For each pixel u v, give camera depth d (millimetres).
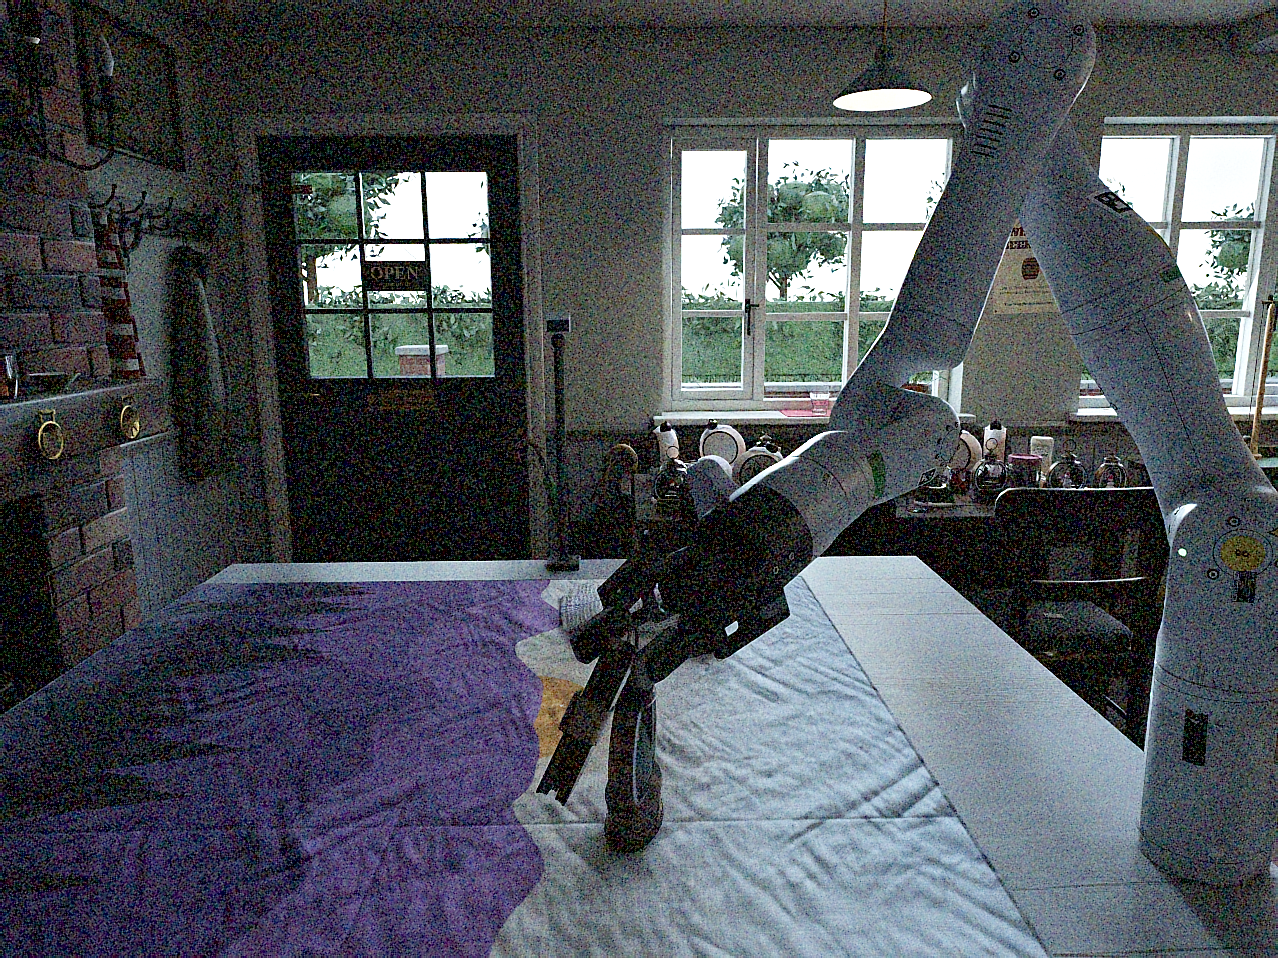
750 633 542
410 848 783
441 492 3704
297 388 3605
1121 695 3072
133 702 1076
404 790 877
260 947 663
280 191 3457
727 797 861
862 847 780
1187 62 3430
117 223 2776
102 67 1760
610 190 3481
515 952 656
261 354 3559
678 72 3401
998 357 3639
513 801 856
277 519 3694
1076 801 852
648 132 3441
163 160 3049
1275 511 665
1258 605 678
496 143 3440
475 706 1059
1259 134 3631
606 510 3734
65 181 1847
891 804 847
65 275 1846
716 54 3391
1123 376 716
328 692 1100
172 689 1112
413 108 3407
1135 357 701
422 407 3632
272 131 3401
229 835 804
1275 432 3714
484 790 876
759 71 3406
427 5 3113
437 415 3643
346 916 696
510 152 3447
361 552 3748
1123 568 3735
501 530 3731
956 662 1183
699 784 884
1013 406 3680
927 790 871
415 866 758
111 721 1027
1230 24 3383
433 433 3655
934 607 1397
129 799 864
